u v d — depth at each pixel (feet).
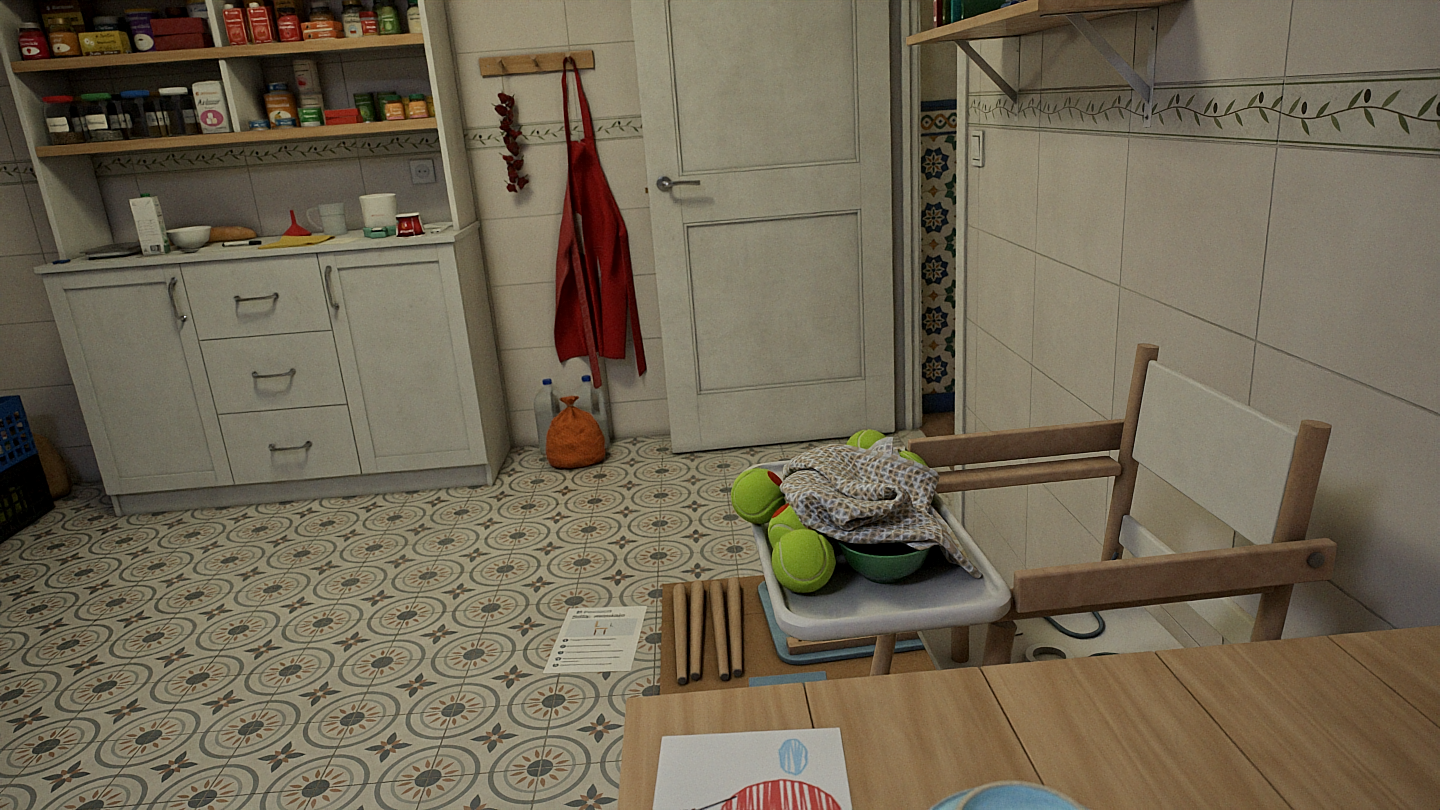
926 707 2.611
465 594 8.578
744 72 10.368
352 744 6.598
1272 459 3.288
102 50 9.808
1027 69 6.444
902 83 10.621
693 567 8.769
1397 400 3.279
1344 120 3.423
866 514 3.209
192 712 7.104
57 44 9.763
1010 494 7.545
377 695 7.147
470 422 10.773
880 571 3.180
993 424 7.834
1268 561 3.097
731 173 10.653
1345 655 2.704
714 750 2.498
